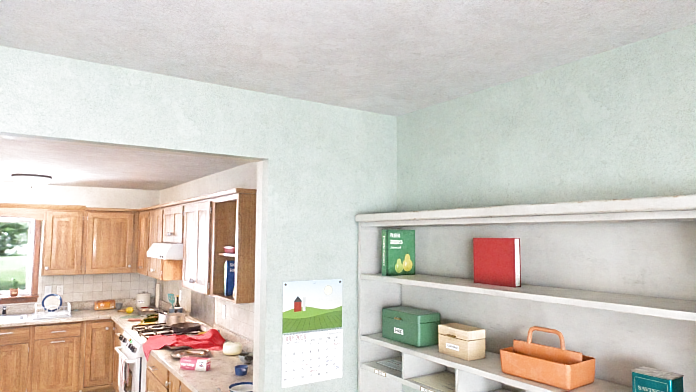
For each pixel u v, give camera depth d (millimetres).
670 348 1400
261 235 2111
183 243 4438
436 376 2021
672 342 1397
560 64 1730
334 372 2193
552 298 1451
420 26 1425
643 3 1277
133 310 5997
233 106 2014
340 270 2253
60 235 5708
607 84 1596
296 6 1305
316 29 1449
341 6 1304
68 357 5438
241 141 2024
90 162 4123
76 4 1301
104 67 1754
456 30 1451
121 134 1772
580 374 1474
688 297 1369
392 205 2445
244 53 1643
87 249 5852
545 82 1787
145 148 1860
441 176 2208
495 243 1784
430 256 2231
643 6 1294
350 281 2280
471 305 2017
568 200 1691
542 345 1593
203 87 1949
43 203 5910
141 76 1822
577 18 1367
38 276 5827
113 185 6011
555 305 1704
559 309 1691
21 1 1286
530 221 1526
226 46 1583
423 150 2315
